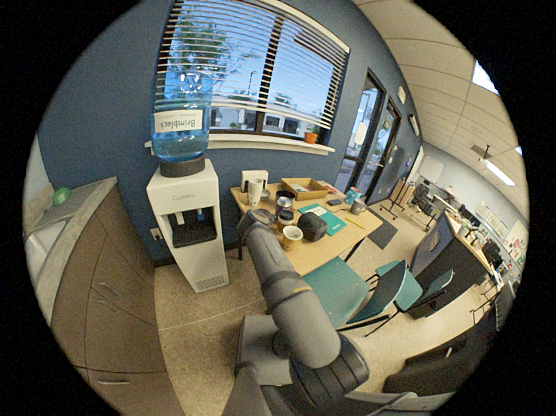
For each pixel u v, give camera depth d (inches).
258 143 34.59
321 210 32.81
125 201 23.34
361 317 15.64
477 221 71.37
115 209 19.08
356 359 3.33
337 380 2.84
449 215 42.07
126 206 24.05
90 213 10.46
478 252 17.02
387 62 30.73
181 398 10.41
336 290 28.06
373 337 29.94
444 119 49.23
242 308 36.44
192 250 26.16
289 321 5.00
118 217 20.06
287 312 5.23
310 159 47.82
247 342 14.99
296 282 6.90
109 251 14.76
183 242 23.52
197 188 19.89
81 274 6.50
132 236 25.58
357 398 3.77
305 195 34.75
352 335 31.46
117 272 15.56
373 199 115.25
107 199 16.16
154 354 14.02
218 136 26.53
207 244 27.46
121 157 18.11
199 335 26.59
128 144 17.82
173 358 18.74
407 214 126.83
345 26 16.77
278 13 13.10
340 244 24.53
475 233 77.67
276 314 5.43
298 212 30.95
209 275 33.86
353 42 21.90
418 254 58.72
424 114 66.92
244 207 28.98
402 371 15.84
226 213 43.47
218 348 25.15
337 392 2.47
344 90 35.05
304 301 5.48
